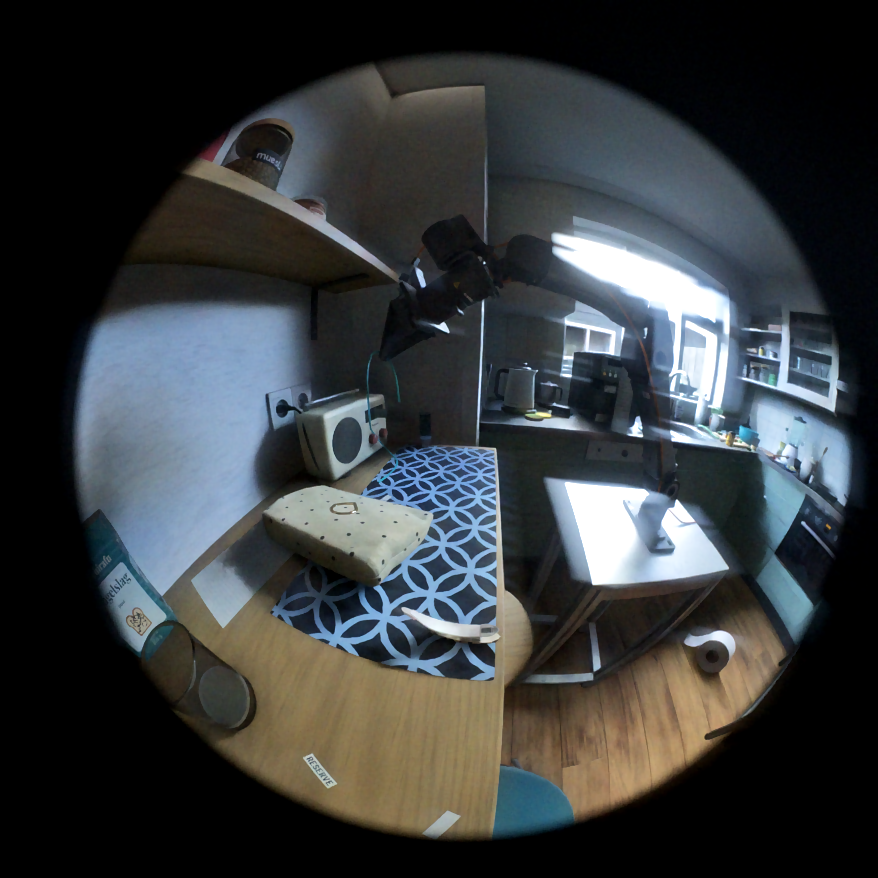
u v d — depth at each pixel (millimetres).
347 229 445
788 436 549
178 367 145
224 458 258
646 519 383
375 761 52
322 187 269
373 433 541
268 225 128
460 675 141
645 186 513
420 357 654
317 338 481
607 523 427
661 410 287
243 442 302
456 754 68
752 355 798
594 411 1016
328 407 426
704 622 576
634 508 452
